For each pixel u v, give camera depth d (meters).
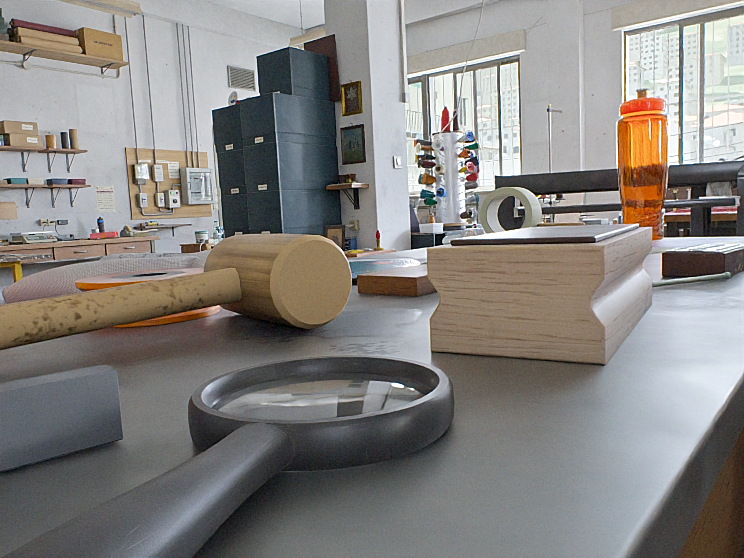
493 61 7.452
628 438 0.175
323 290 0.365
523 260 0.267
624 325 0.298
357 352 0.302
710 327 0.319
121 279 0.428
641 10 6.233
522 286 0.268
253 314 0.391
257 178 3.770
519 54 7.240
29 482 0.166
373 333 0.348
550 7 6.753
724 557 0.330
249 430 0.156
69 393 0.181
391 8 4.001
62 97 6.444
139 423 0.211
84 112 6.630
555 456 0.166
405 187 4.179
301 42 7.489
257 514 0.141
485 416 0.200
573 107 6.722
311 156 3.861
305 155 3.819
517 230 0.371
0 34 5.732
